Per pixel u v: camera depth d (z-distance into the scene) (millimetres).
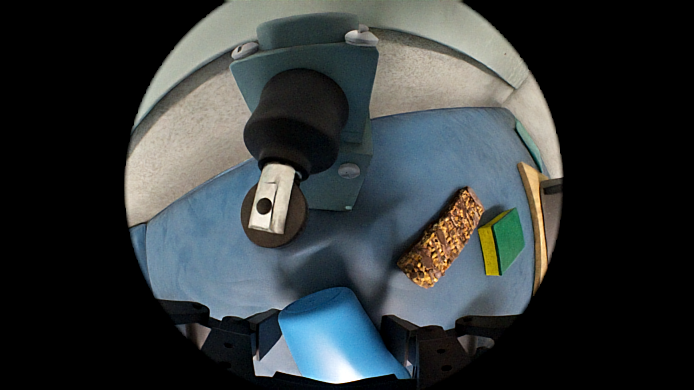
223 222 105
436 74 157
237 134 134
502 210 119
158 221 91
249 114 122
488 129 187
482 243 101
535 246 90
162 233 86
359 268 99
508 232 85
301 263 98
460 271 95
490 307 71
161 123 57
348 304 57
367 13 61
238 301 78
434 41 93
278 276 92
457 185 130
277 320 55
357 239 107
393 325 52
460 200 109
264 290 86
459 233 94
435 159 141
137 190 67
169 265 73
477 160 148
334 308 52
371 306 86
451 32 75
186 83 53
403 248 105
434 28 74
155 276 57
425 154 143
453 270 96
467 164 143
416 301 87
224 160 153
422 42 102
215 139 120
